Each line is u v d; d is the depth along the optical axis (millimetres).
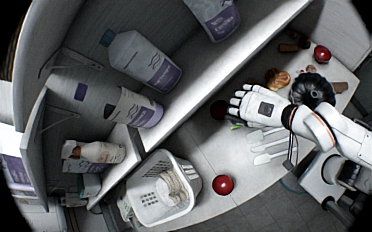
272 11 256
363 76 436
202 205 642
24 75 64
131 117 296
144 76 292
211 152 710
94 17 205
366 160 65
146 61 266
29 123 141
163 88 357
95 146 334
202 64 342
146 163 648
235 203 554
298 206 864
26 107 95
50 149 368
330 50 400
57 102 287
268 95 286
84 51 253
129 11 247
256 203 1148
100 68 320
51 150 375
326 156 390
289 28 594
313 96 401
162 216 573
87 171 441
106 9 208
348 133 103
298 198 900
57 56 205
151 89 437
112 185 456
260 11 278
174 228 680
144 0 243
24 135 118
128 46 217
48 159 387
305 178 429
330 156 375
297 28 530
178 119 337
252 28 282
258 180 533
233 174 611
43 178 337
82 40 228
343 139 109
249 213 1145
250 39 279
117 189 1126
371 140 63
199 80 333
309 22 407
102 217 1027
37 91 138
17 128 82
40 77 124
